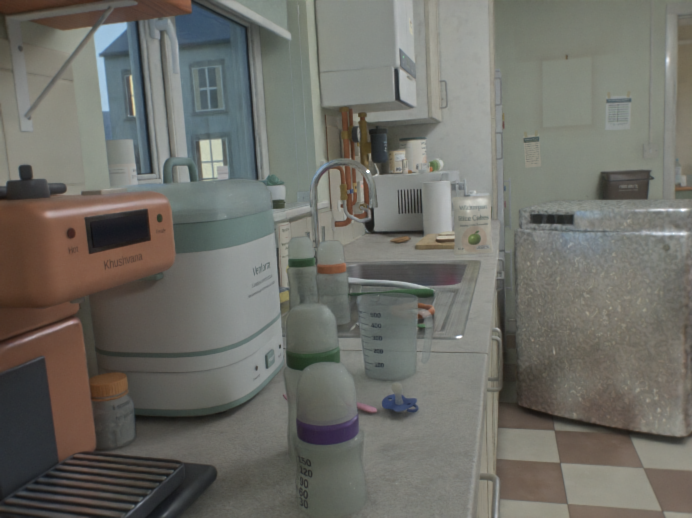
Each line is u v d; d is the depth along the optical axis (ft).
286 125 6.987
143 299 2.497
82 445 2.081
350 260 6.733
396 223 8.944
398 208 8.899
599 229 8.512
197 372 2.528
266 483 2.036
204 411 2.548
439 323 3.972
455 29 9.889
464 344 3.447
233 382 2.606
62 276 1.424
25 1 2.453
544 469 7.894
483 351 3.302
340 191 7.152
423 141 9.582
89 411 2.116
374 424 2.453
